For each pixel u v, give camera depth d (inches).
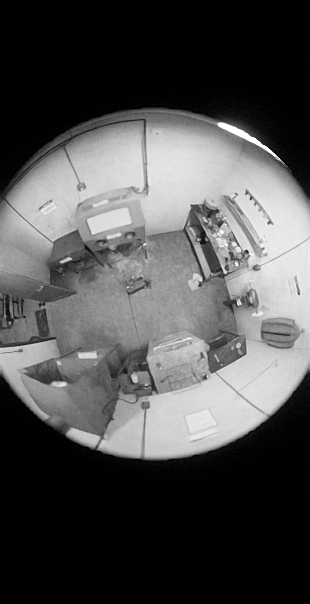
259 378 26.50
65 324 85.62
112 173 39.31
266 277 49.50
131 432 17.88
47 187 28.14
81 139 12.69
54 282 94.55
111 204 46.12
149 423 23.71
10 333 74.70
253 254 56.36
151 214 78.63
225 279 94.65
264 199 31.72
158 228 97.75
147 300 91.80
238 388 29.02
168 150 30.96
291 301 31.61
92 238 54.53
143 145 26.80
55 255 62.14
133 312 89.57
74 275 96.24
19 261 53.00
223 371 48.00
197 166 41.09
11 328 77.19
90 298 91.62
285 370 17.16
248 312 70.22
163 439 13.33
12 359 22.63
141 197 61.01
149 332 86.14
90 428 13.15
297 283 26.89
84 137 12.29
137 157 33.43
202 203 73.71
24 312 85.34
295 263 26.68
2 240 29.03
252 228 48.22
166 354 50.11
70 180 32.81
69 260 68.76
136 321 88.01
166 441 12.00
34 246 60.56
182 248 102.49
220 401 26.67
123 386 48.95
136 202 47.45
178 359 49.44
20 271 54.28
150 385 48.15
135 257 100.07
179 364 48.78
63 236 65.64
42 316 85.88
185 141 24.68
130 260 99.41
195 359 49.25
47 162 14.09
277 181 15.78
